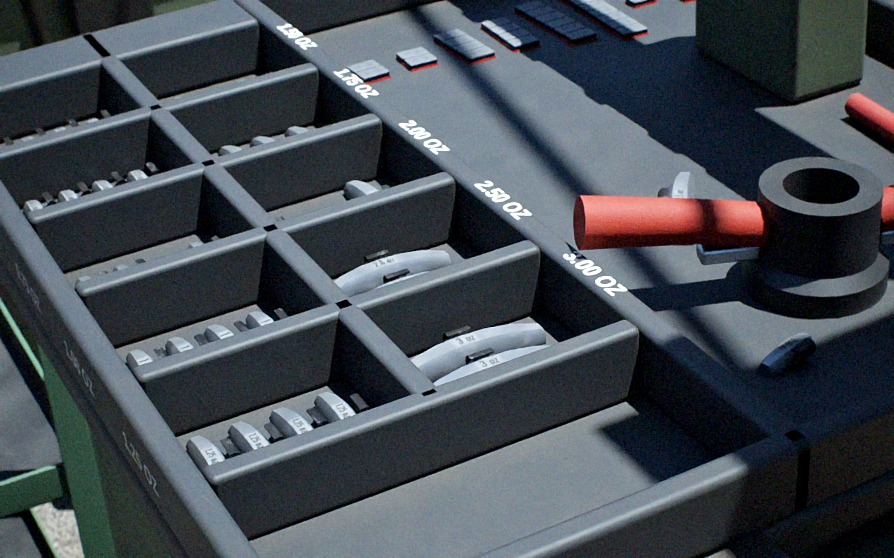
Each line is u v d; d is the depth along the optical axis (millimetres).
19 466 1387
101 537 1383
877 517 712
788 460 664
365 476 704
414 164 916
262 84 988
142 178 952
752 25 1011
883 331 793
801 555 728
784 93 1002
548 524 689
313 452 685
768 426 677
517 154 969
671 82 1040
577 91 1036
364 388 764
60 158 946
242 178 910
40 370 1454
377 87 1058
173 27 1069
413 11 1160
